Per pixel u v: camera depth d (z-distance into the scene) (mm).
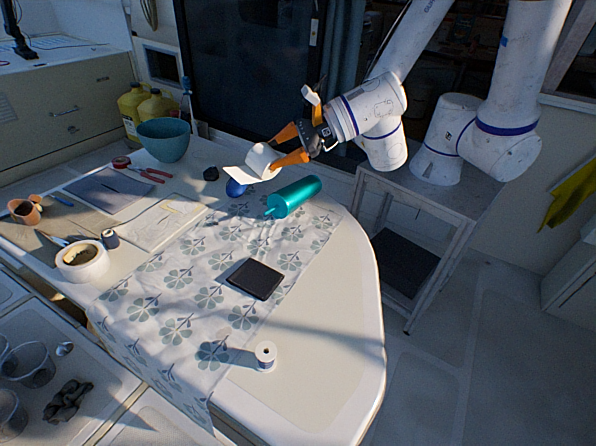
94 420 766
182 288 750
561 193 1555
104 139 2626
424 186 1163
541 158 1554
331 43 1977
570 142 1462
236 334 671
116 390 819
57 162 2376
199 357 628
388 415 1232
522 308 1673
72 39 2652
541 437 1212
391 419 1222
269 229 931
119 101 2381
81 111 2387
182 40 2212
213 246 862
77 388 805
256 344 658
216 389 586
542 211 1681
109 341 731
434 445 1166
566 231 1675
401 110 698
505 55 771
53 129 2269
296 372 620
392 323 1547
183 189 1053
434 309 1628
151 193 1024
